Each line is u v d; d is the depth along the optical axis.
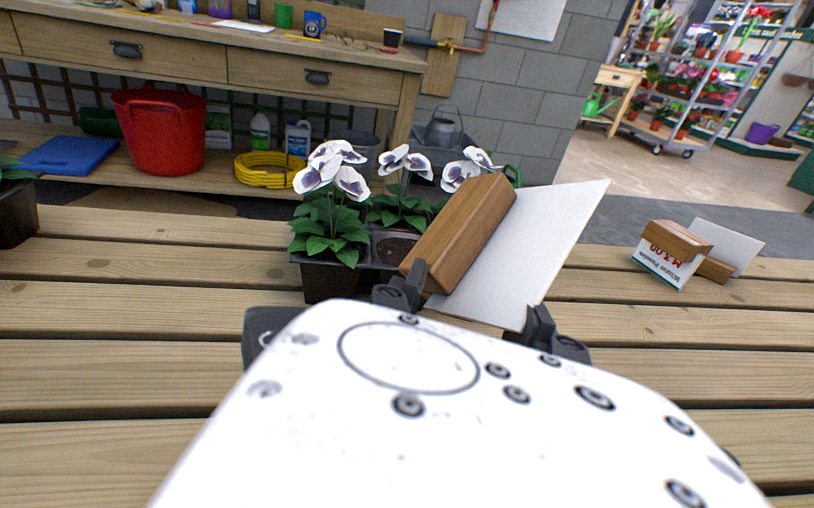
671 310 0.494
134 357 0.313
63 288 0.365
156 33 1.367
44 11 1.276
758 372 0.418
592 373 0.097
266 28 1.715
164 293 0.379
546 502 0.050
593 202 0.169
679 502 0.058
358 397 0.064
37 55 1.359
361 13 1.957
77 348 0.312
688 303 0.521
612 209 2.848
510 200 0.204
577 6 2.347
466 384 0.074
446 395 0.068
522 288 0.161
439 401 0.066
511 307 0.158
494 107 2.629
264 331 0.109
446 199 0.491
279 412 0.058
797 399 0.396
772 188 4.112
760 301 0.549
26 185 0.392
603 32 2.448
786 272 0.645
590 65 2.551
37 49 1.349
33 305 0.342
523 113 2.677
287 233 0.507
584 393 0.081
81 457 0.246
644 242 0.576
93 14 1.294
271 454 0.051
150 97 1.814
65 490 0.230
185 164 1.745
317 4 1.913
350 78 1.523
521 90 2.587
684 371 0.401
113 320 0.342
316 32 1.677
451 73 2.455
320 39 1.709
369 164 1.848
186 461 0.050
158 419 0.274
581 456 0.061
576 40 2.454
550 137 2.800
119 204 1.859
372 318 0.097
